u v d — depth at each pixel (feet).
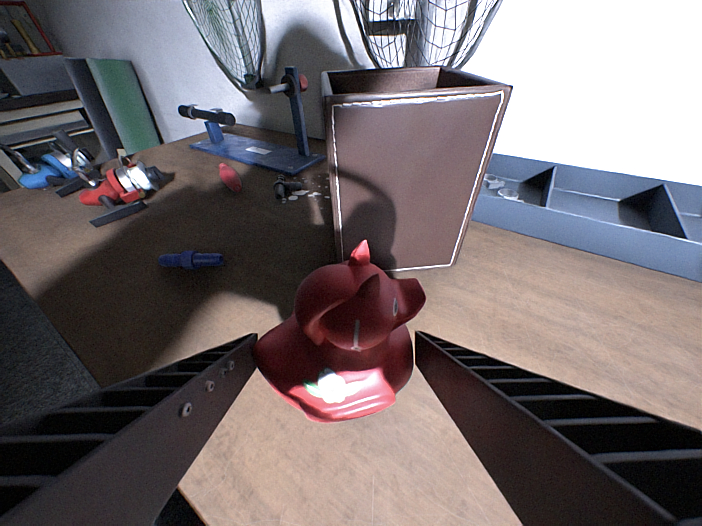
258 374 0.662
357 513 0.467
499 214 1.049
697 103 1.023
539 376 0.274
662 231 0.953
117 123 3.013
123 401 0.241
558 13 1.082
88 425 0.205
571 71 1.156
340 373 0.404
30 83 3.225
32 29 3.830
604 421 0.191
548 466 0.177
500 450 0.229
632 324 0.732
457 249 0.865
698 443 0.177
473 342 0.707
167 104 3.039
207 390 0.281
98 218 1.166
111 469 0.165
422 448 0.535
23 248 1.095
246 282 0.904
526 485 0.197
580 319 0.749
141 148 3.187
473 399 0.275
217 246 1.061
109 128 3.214
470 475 0.501
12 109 3.189
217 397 0.311
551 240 0.999
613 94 1.128
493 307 0.791
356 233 0.779
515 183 1.356
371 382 0.411
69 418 0.204
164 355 0.709
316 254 1.003
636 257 0.883
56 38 3.587
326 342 0.394
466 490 0.485
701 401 0.582
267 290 0.873
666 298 0.794
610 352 0.673
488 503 0.471
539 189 1.301
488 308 0.789
